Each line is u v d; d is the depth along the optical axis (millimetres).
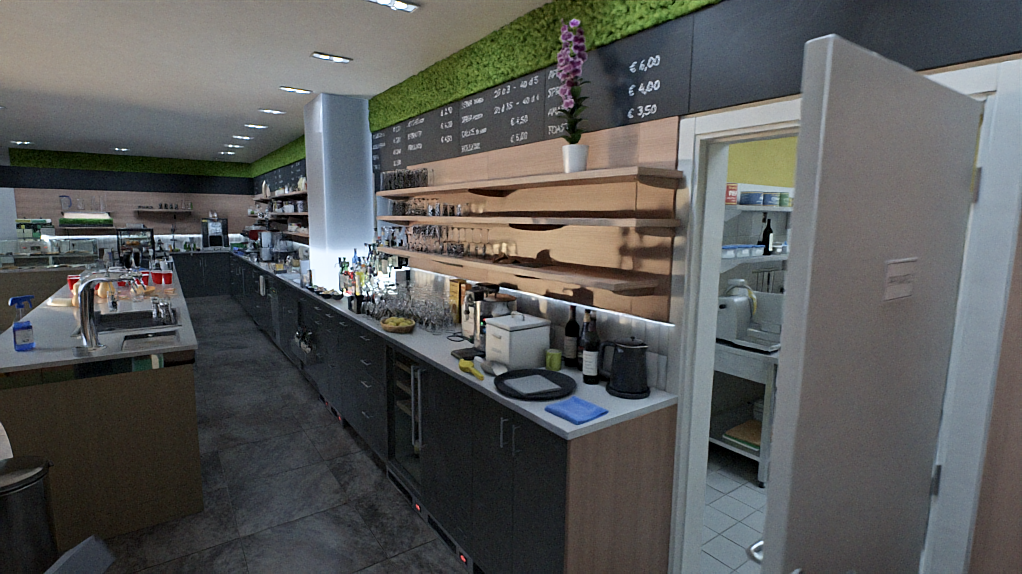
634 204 2125
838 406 965
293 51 3233
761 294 3318
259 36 2967
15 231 8425
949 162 1143
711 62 1786
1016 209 1186
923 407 1243
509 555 2057
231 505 2920
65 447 2462
